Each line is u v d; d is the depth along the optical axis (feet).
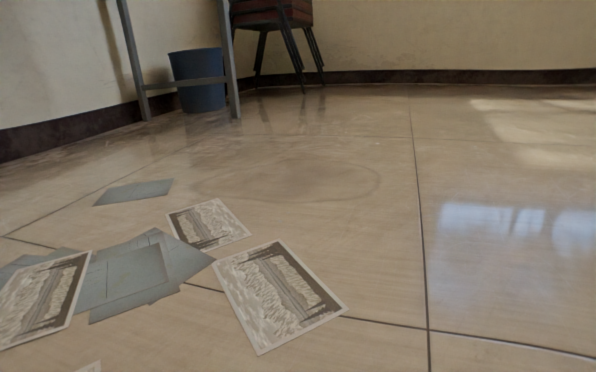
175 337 0.772
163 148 2.681
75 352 0.731
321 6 6.785
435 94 4.902
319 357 0.699
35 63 2.940
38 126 3.003
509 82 6.188
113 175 2.083
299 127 3.027
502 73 6.162
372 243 1.125
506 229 1.129
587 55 5.572
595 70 5.612
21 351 0.743
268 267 1.034
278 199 1.530
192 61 4.164
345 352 0.706
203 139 2.866
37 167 2.480
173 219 1.398
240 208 1.465
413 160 1.933
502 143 2.181
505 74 6.151
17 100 2.820
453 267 0.958
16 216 1.546
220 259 1.091
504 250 1.010
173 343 0.753
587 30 5.423
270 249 1.133
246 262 1.067
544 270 0.896
